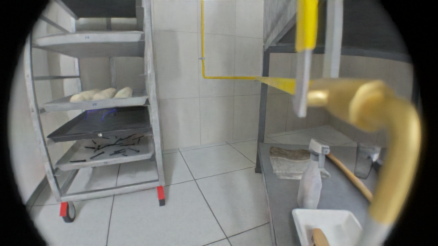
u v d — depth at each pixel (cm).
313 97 11.3
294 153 91.4
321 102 11.4
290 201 58.6
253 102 172.4
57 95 111.5
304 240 38.9
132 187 76.5
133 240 64.8
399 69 105.3
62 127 75.0
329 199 58.3
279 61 171.9
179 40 133.5
